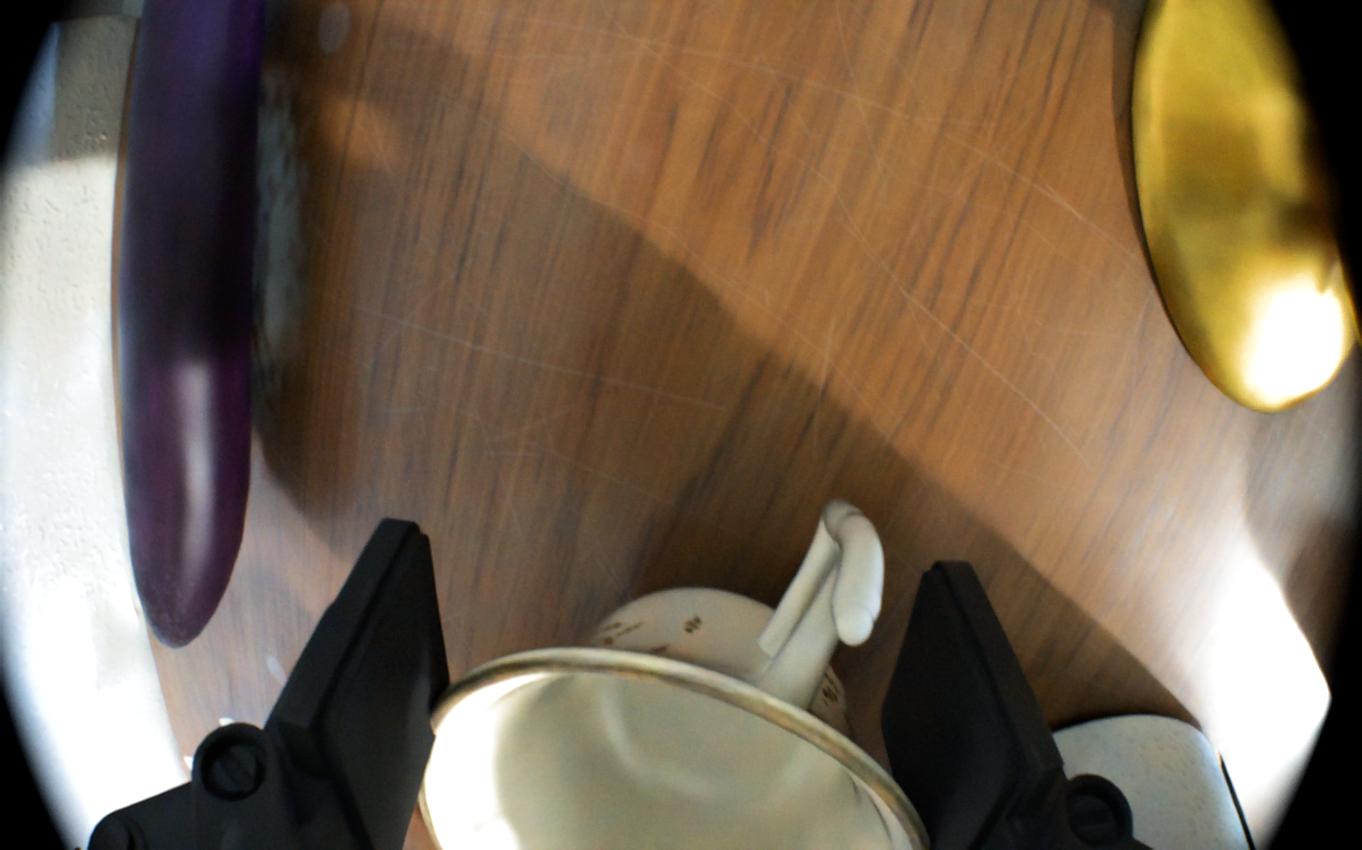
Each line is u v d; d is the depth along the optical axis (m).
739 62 0.106
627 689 0.140
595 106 0.115
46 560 0.181
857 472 0.122
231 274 0.127
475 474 0.147
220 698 0.235
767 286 0.117
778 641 0.102
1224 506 0.099
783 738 0.133
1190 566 0.105
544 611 0.153
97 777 0.226
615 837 0.132
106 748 0.236
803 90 0.105
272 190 0.141
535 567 0.150
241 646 0.209
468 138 0.123
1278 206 0.067
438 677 0.097
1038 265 0.101
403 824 0.078
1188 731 0.107
